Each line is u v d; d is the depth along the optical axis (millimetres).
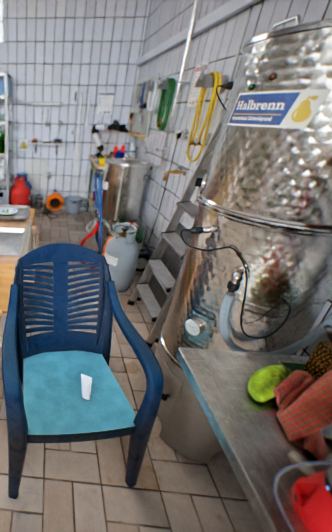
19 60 3942
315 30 701
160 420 1419
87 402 1161
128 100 4037
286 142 793
